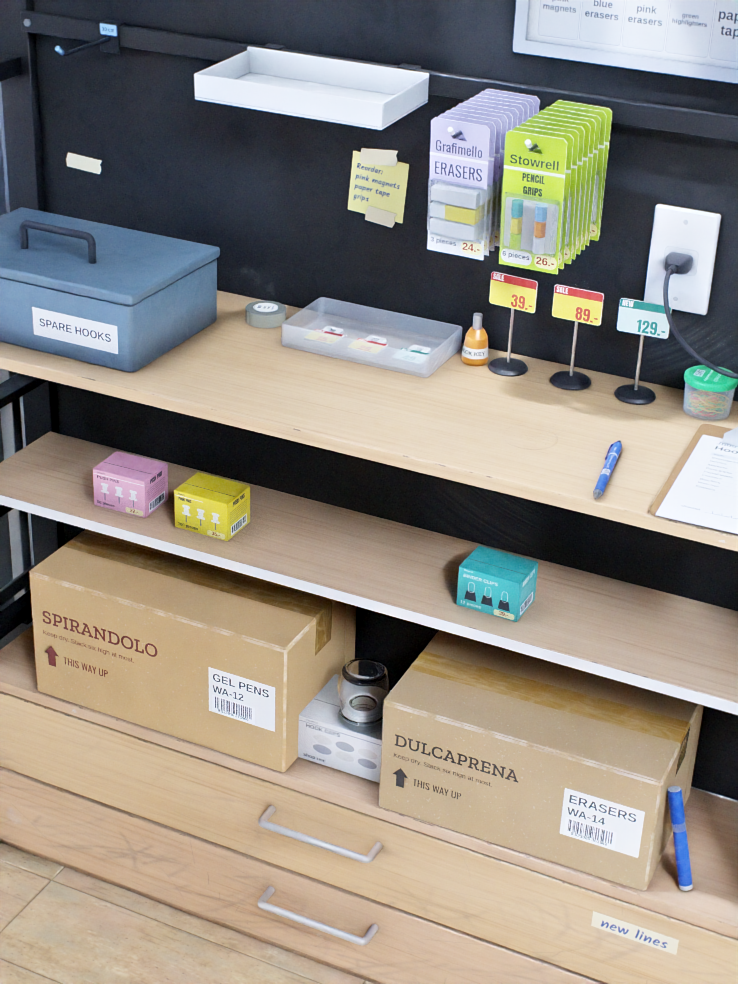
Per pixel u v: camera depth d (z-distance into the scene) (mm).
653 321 1850
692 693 1831
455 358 1982
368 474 2177
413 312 2044
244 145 2051
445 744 2003
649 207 1853
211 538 2094
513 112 1757
